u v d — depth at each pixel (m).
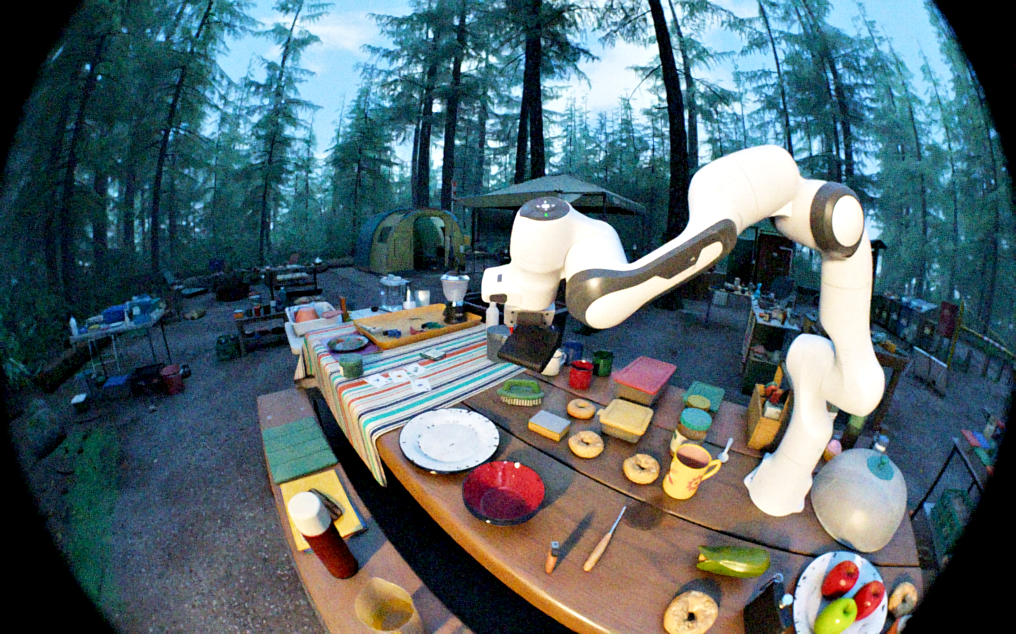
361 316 2.131
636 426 0.685
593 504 0.502
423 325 1.550
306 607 0.553
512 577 0.349
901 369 0.903
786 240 6.927
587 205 6.493
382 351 1.218
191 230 11.117
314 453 0.894
